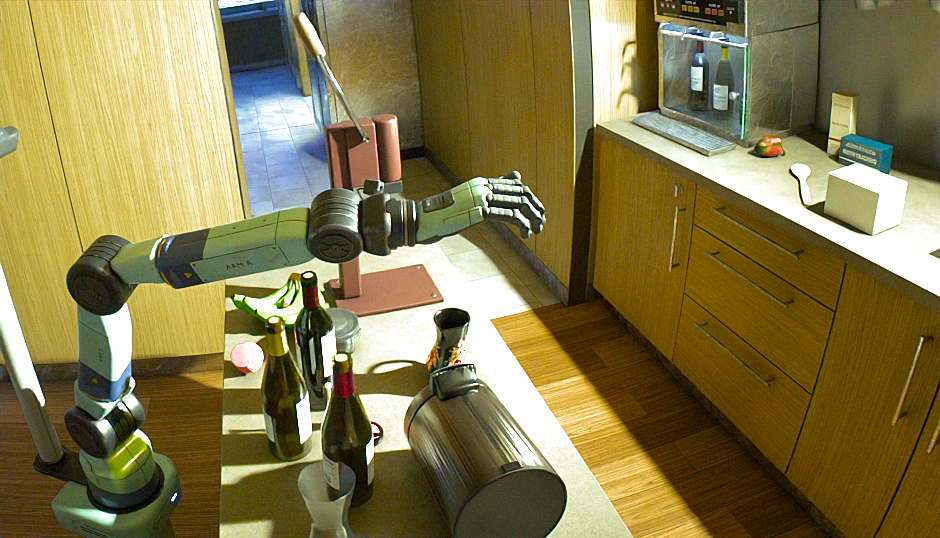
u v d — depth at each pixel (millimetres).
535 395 905
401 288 1356
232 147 2293
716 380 1396
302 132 5803
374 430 924
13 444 2127
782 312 1144
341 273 1353
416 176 4197
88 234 2401
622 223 1990
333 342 1006
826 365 974
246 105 7281
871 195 934
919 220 897
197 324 2438
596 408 1697
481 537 588
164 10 2225
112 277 829
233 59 9427
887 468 755
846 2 1325
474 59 3234
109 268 838
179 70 2258
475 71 3243
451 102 3745
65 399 2401
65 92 2305
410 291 1334
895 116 1171
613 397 1717
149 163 2328
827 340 982
